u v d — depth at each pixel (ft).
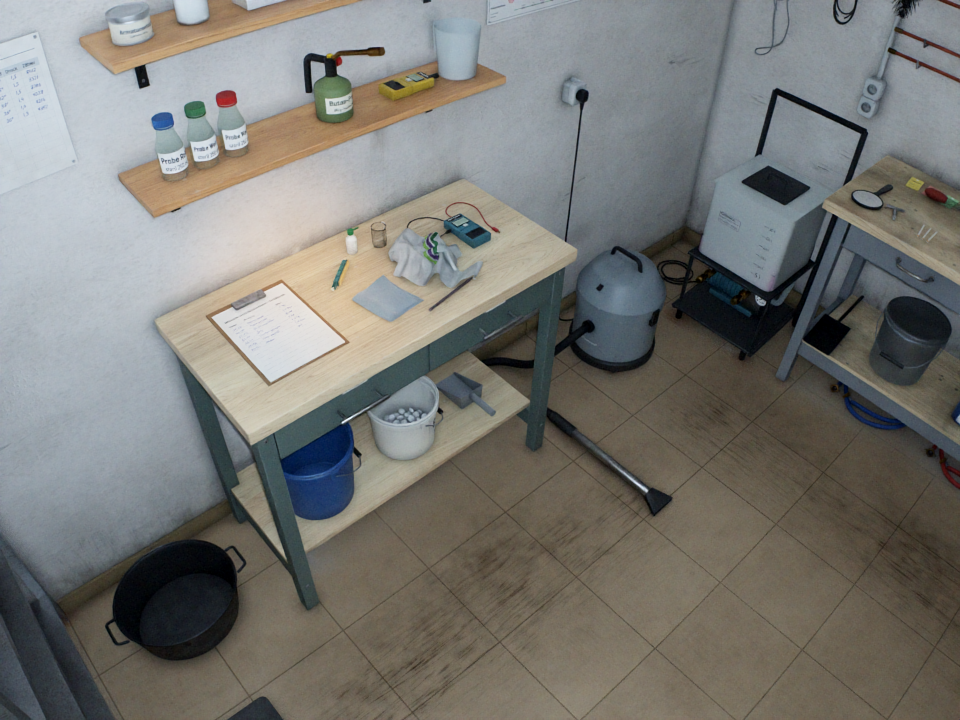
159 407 6.798
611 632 7.410
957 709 6.725
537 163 8.644
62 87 4.682
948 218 7.930
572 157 9.034
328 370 5.867
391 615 7.485
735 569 7.939
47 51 4.481
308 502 7.270
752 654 7.236
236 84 5.581
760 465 8.961
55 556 6.839
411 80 6.265
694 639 7.358
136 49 4.385
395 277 6.699
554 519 8.364
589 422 9.388
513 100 7.785
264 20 4.750
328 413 6.007
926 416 8.495
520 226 7.310
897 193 8.242
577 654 7.237
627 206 10.548
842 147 9.383
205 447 7.495
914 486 8.751
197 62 5.262
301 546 6.766
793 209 8.936
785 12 9.074
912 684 6.947
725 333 10.266
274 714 6.628
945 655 7.160
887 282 9.767
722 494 8.648
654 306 9.221
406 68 6.611
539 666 7.142
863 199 8.032
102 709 6.175
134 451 6.864
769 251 9.189
